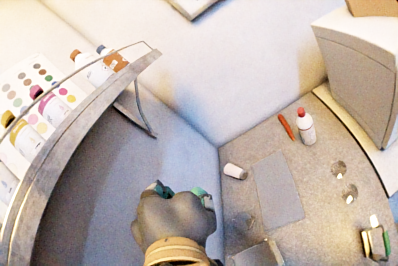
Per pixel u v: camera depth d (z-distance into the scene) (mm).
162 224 121
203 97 669
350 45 178
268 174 537
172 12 414
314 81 554
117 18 407
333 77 369
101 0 332
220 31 465
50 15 264
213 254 423
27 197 55
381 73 114
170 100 683
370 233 129
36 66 216
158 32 469
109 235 239
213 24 447
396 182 116
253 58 529
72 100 311
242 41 485
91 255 178
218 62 554
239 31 458
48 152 91
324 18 245
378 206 149
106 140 364
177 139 630
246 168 647
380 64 105
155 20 433
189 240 109
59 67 297
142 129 499
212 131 805
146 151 465
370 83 174
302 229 321
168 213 133
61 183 212
